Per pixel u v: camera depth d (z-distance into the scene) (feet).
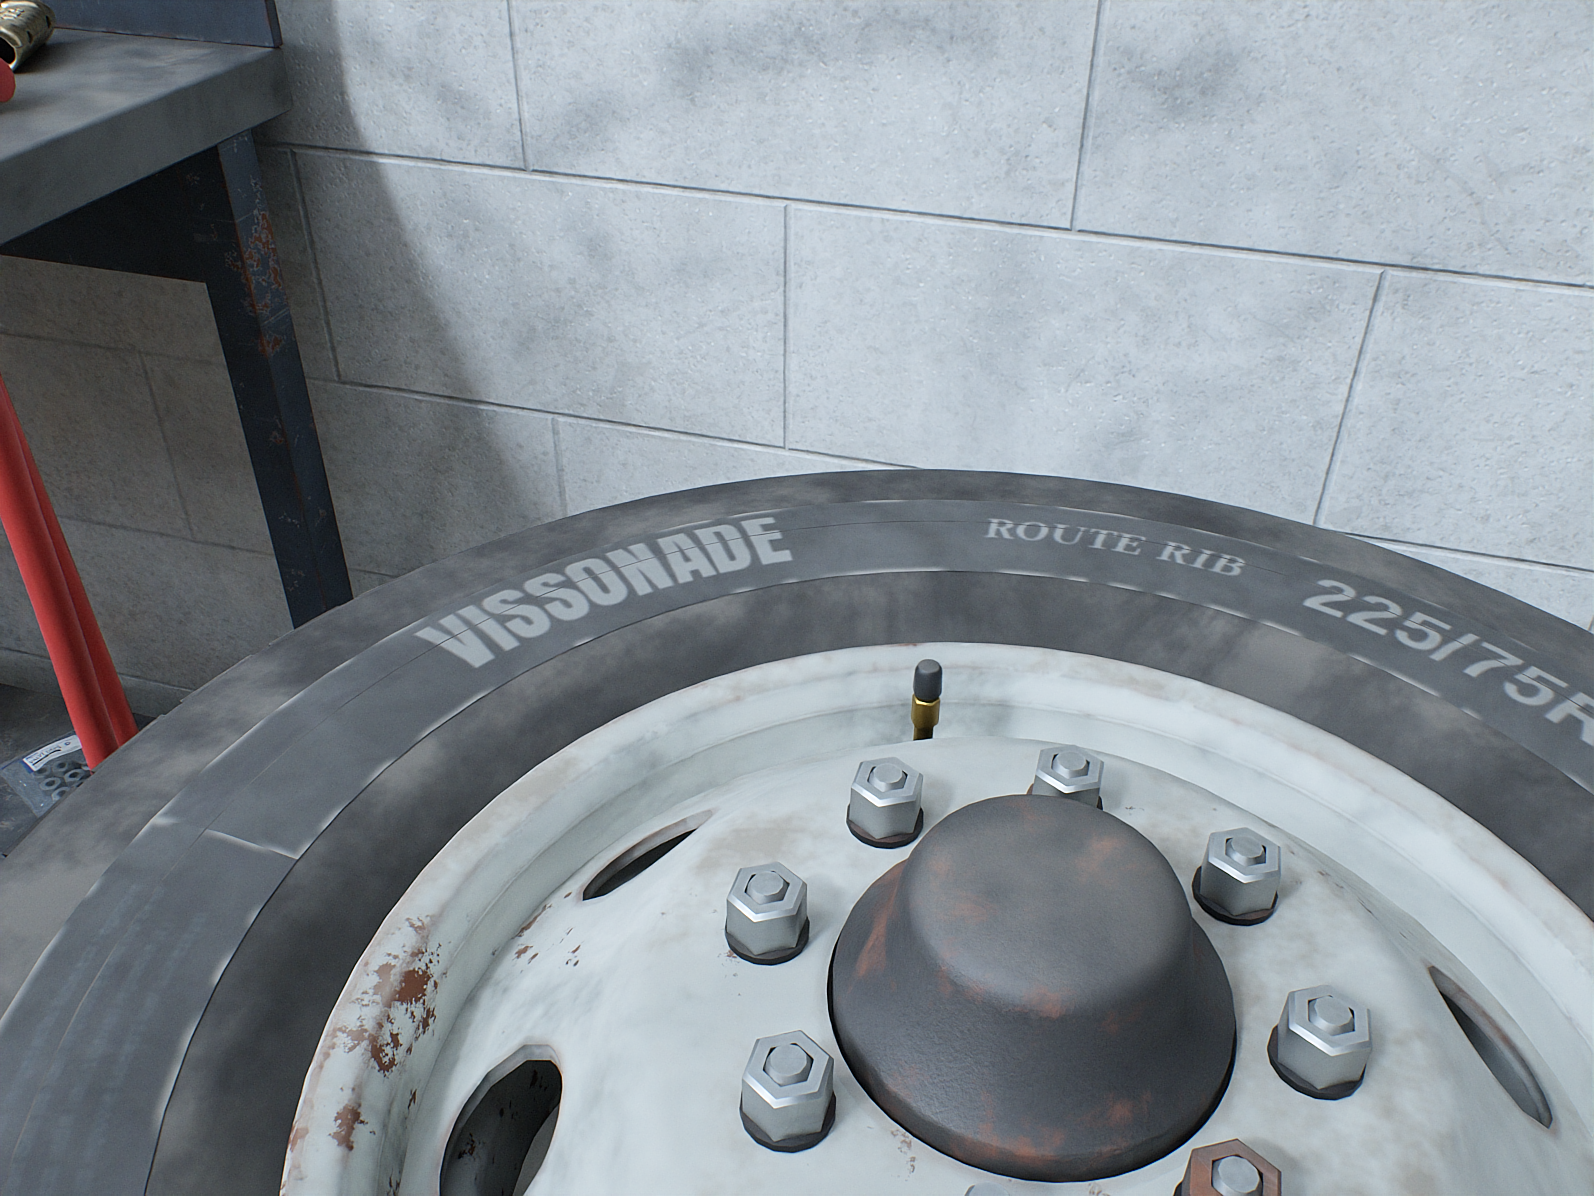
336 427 3.942
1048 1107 1.171
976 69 2.892
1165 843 1.508
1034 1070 1.173
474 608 1.937
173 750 1.707
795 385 3.442
